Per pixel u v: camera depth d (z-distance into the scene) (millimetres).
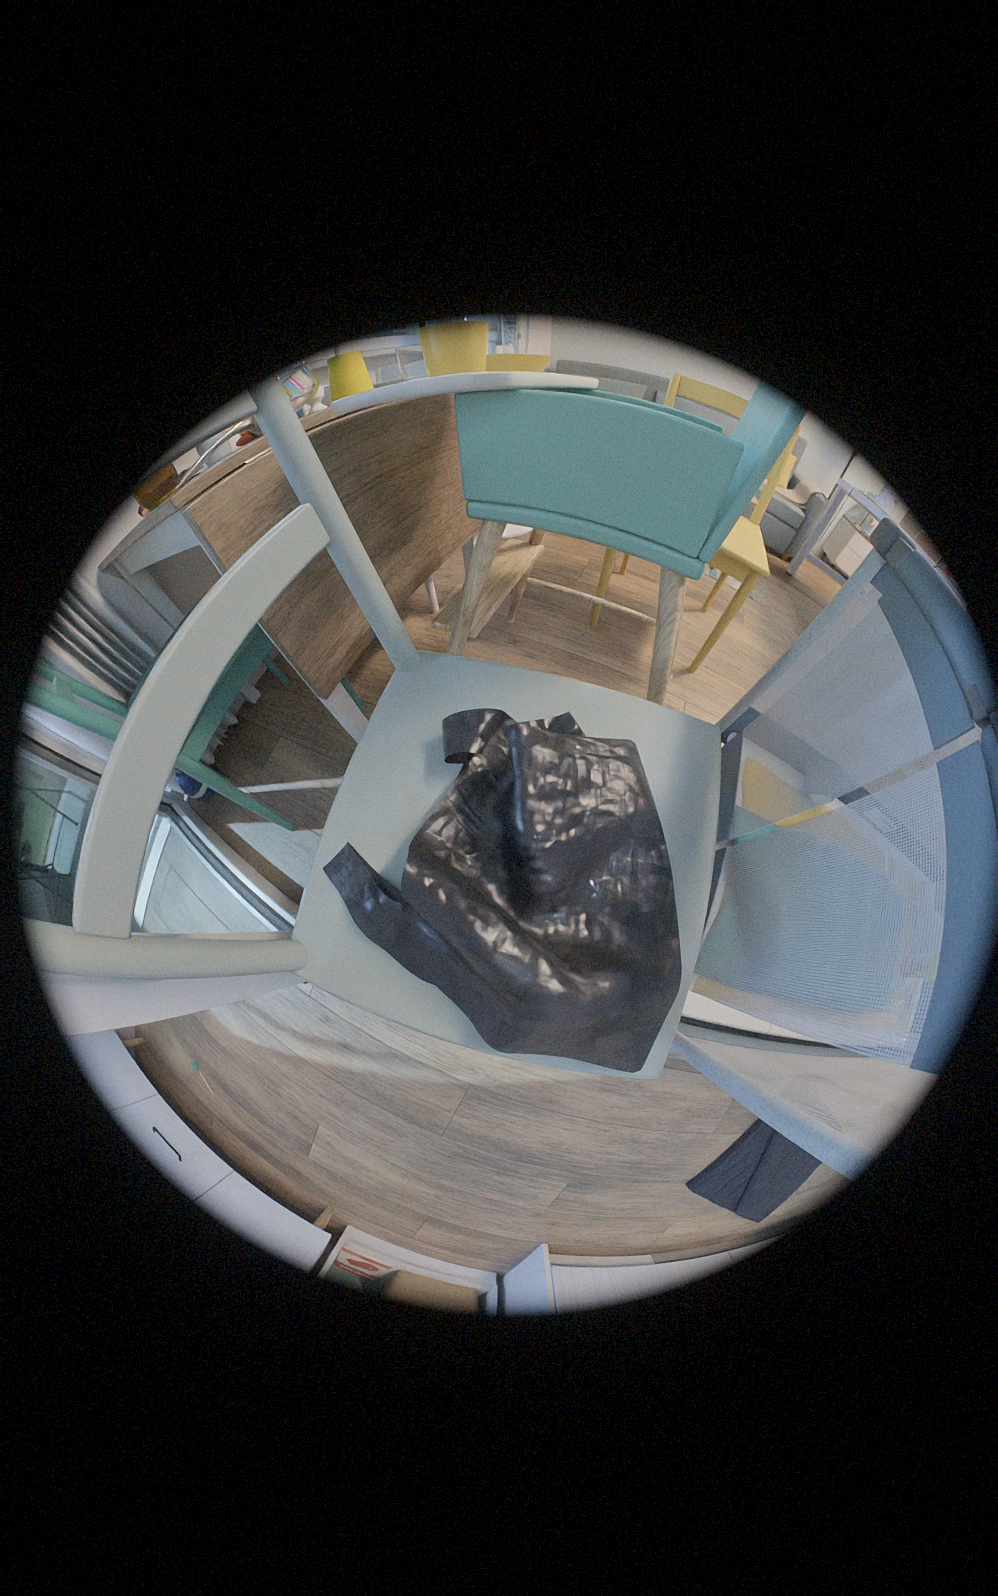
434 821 284
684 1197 450
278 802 791
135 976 96
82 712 162
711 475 153
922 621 104
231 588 126
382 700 350
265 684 909
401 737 336
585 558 1069
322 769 816
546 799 259
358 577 228
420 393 121
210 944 169
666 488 189
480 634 936
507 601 981
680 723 342
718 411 729
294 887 729
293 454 100
